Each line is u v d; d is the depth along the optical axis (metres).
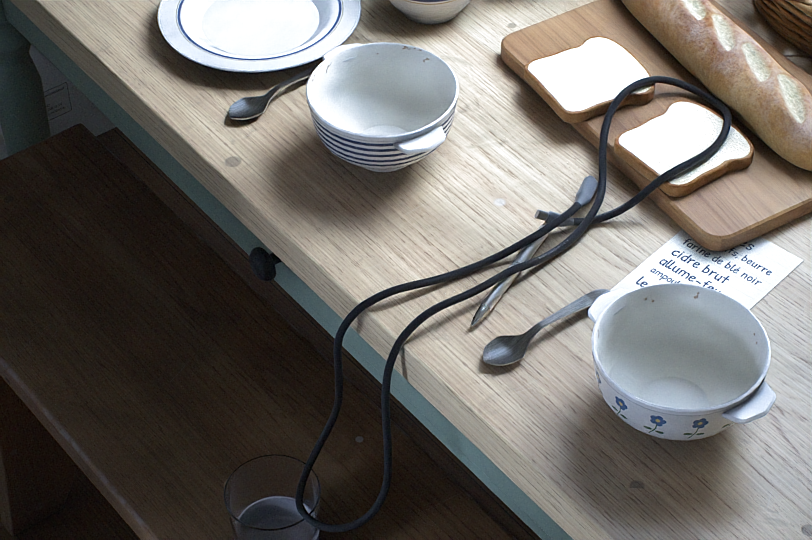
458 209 1.600
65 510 2.320
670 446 1.403
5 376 1.900
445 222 1.588
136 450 1.800
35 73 2.157
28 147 2.137
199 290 1.960
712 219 1.558
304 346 1.899
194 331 1.917
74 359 1.890
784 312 1.504
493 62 1.750
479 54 1.759
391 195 1.615
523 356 1.464
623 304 1.420
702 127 1.628
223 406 1.840
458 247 1.566
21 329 1.922
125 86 1.736
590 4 1.784
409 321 1.503
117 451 1.800
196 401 1.846
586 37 1.746
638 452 1.399
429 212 1.598
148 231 2.029
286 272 1.716
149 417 1.831
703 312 1.434
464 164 1.643
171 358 1.889
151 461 1.790
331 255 1.561
